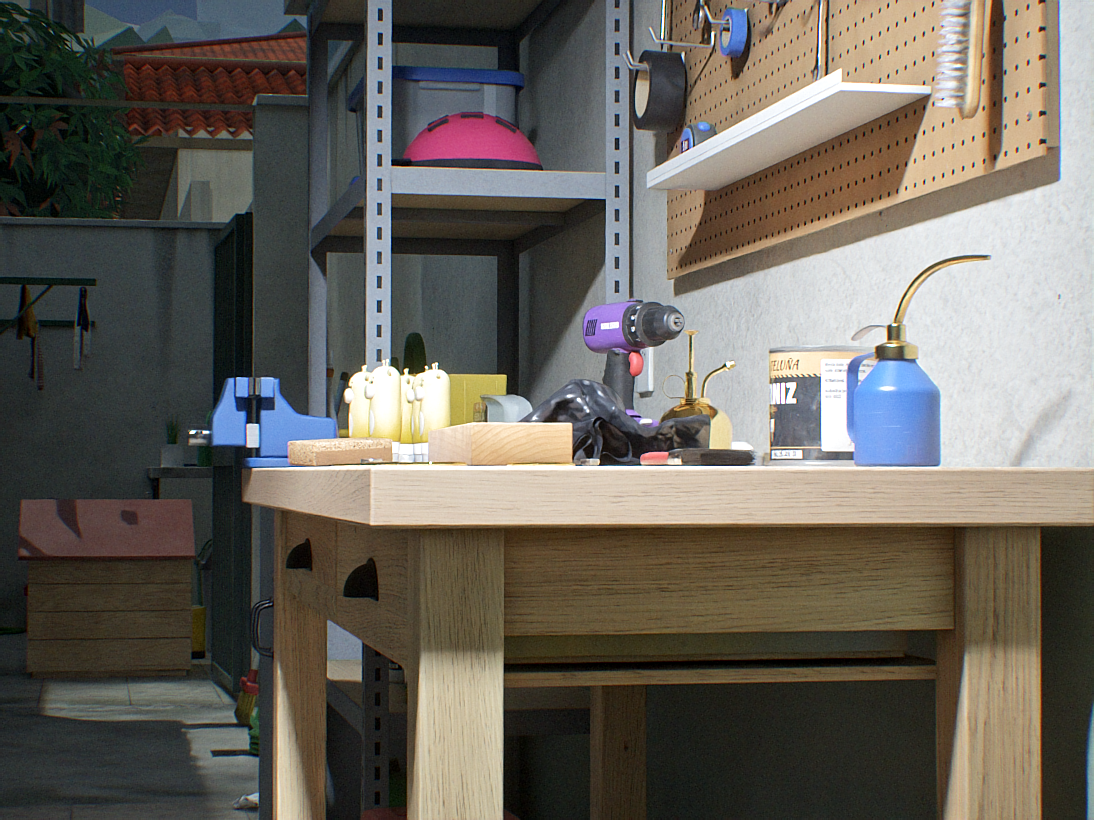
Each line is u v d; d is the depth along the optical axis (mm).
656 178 2906
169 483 11532
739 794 2927
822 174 2543
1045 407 1997
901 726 2345
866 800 2449
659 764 3339
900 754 2348
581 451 2168
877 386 1952
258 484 2872
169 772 6484
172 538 9604
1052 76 1971
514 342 4394
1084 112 1923
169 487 11532
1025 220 2043
